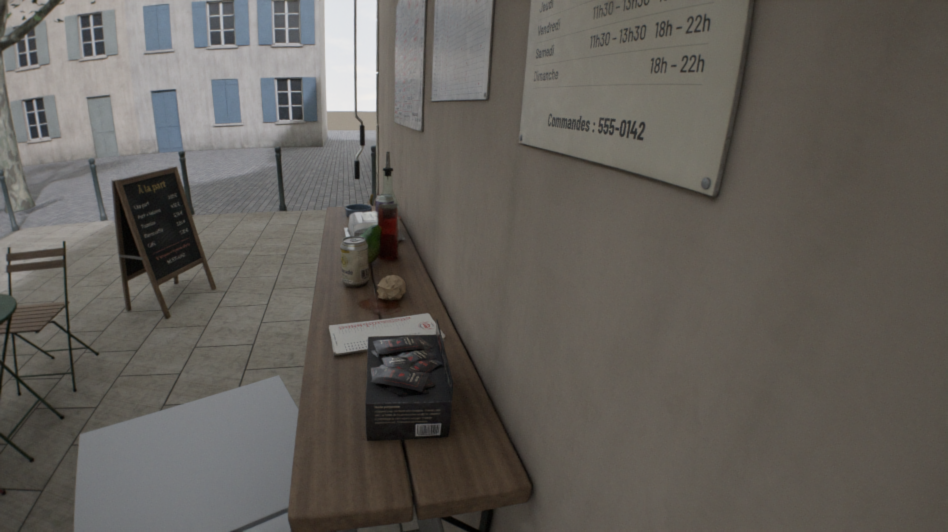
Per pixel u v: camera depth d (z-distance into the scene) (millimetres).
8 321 1638
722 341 224
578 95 349
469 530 689
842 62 138
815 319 166
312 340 774
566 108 371
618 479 328
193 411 886
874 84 126
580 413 389
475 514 777
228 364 2482
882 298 134
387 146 2061
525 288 505
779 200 182
